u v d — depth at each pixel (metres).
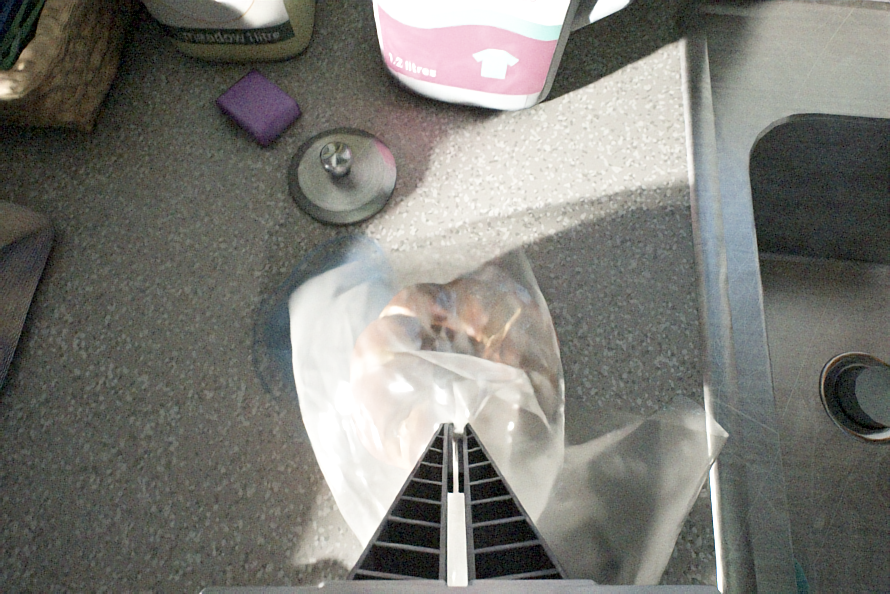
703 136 0.301
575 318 0.268
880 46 0.327
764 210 0.419
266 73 0.316
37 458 0.242
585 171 0.297
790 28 0.331
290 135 0.302
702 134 0.302
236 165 0.295
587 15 0.248
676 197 0.292
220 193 0.289
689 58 0.320
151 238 0.279
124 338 0.261
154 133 0.301
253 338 0.262
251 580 0.227
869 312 0.480
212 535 0.232
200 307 0.267
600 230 0.285
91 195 0.287
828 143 0.332
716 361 0.258
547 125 0.307
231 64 0.318
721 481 0.240
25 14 0.307
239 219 0.284
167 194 0.288
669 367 0.261
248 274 0.273
